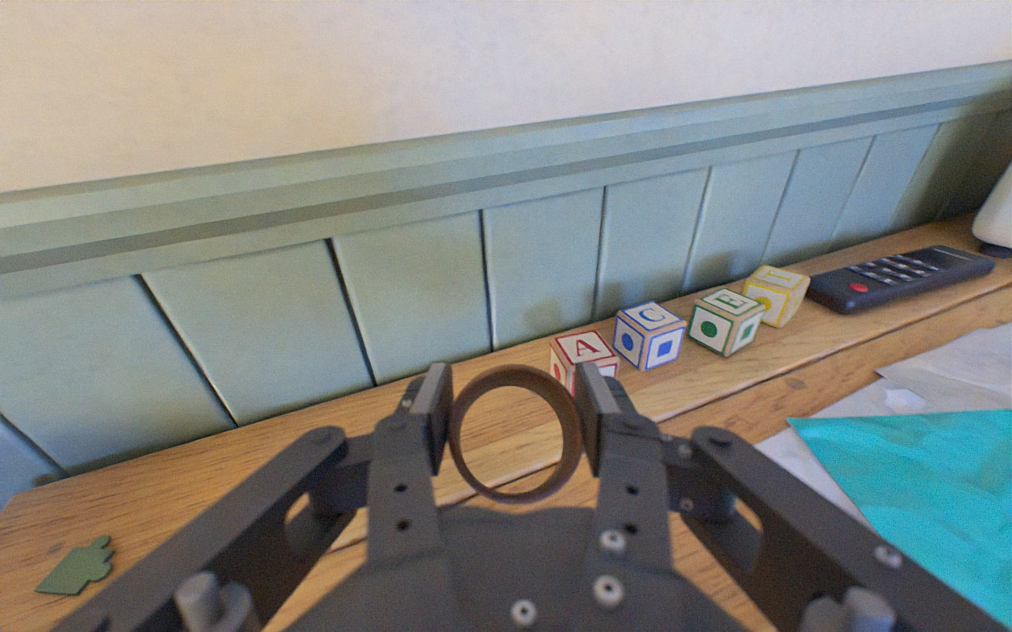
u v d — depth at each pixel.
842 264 0.374
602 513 0.066
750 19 0.257
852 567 0.060
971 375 0.241
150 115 0.176
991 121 0.402
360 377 0.281
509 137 0.219
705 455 0.088
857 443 0.207
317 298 0.240
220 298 0.220
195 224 0.185
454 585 0.061
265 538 0.076
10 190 0.172
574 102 0.243
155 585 0.061
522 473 0.211
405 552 0.060
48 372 0.207
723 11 0.248
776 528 0.072
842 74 0.309
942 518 0.173
